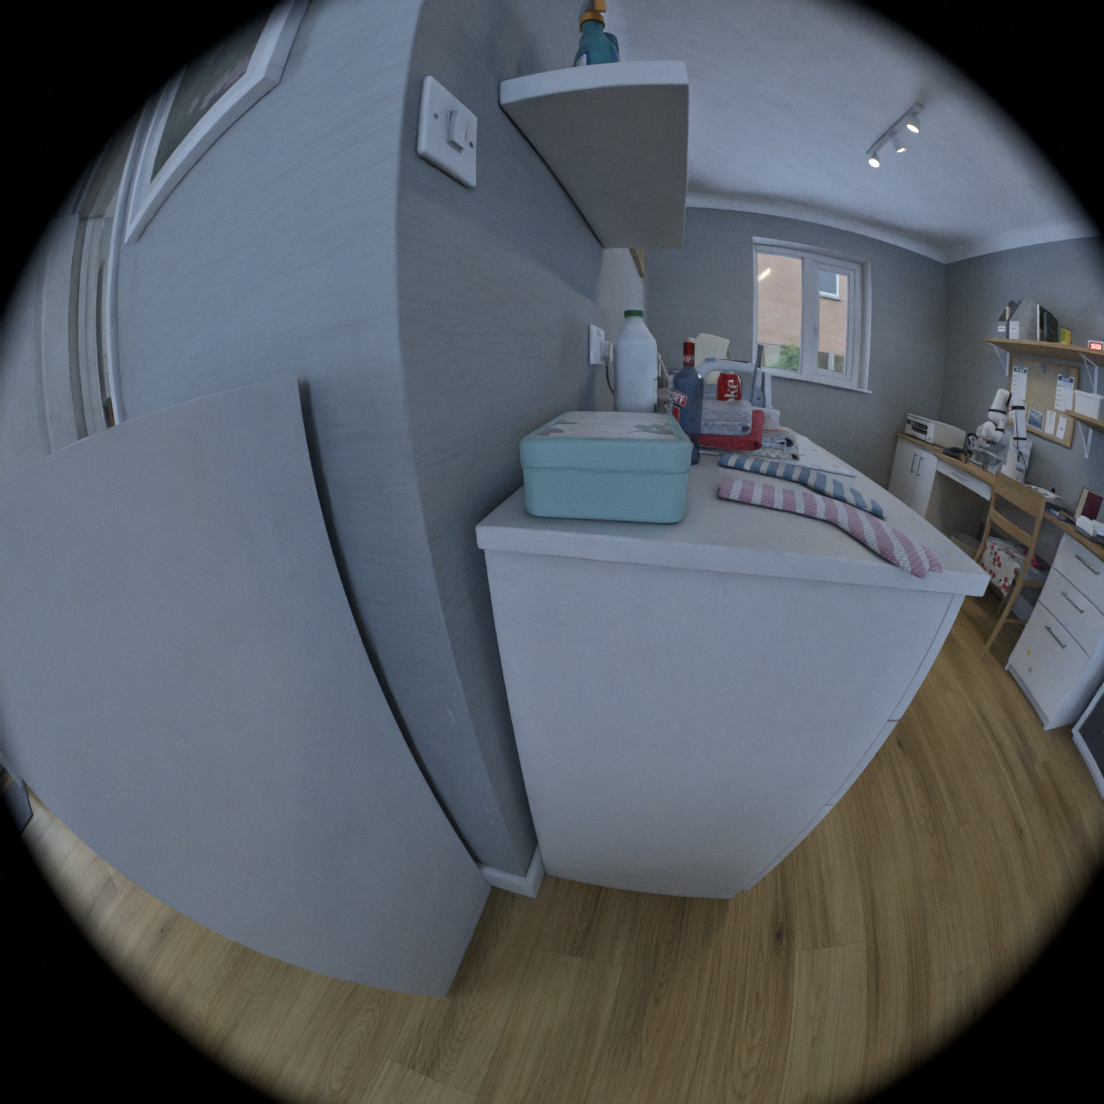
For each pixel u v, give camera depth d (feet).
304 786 0.803
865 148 2.754
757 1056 0.802
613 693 1.232
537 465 0.979
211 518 0.572
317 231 0.614
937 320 6.001
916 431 6.882
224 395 0.552
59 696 0.207
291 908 0.626
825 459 1.748
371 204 0.570
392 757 1.227
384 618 1.105
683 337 8.455
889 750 2.869
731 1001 1.262
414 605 1.040
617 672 1.186
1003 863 1.191
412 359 0.766
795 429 8.676
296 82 0.350
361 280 0.662
